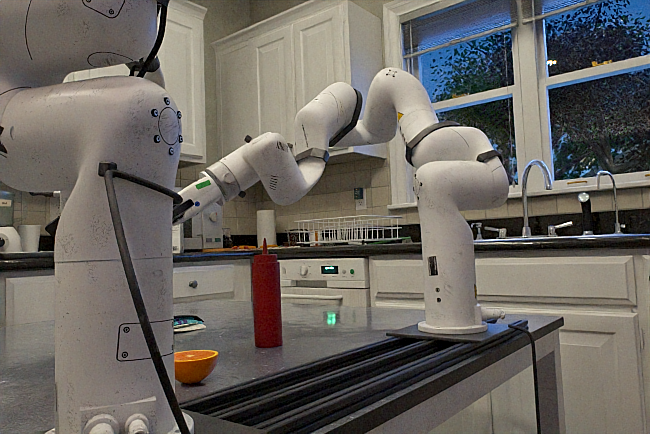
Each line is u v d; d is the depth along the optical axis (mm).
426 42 2612
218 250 2310
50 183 451
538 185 2286
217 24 3197
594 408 1513
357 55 2573
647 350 1452
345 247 2089
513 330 1007
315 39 2636
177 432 435
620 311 1496
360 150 2530
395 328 1155
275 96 2803
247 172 987
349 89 1114
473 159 1018
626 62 2095
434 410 719
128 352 404
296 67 2712
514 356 985
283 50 2784
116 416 393
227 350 971
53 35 429
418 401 666
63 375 404
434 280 934
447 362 768
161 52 2477
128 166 411
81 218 405
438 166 946
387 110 1146
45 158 428
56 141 418
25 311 1638
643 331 1458
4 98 442
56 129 416
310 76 2650
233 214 3174
